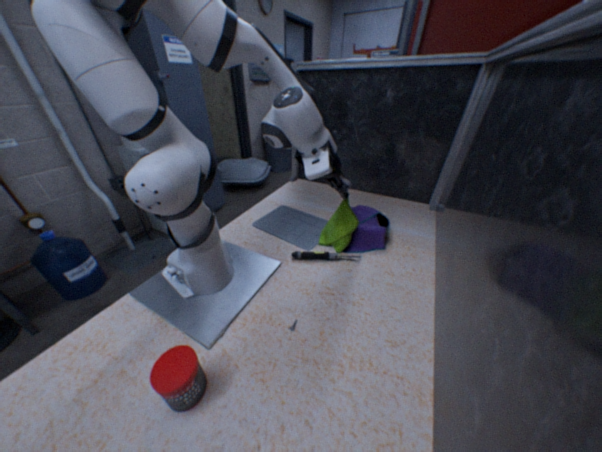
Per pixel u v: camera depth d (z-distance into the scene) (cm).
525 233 28.3
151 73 168.8
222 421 39.2
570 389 16.8
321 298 61.0
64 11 31.4
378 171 109.8
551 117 30.2
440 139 91.3
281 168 359.9
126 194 203.7
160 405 41.2
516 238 29.9
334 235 76.0
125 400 41.9
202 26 39.9
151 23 151.7
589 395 15.4
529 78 41.3
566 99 28.0
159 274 67.8
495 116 54.8
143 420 39.4
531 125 35.1
